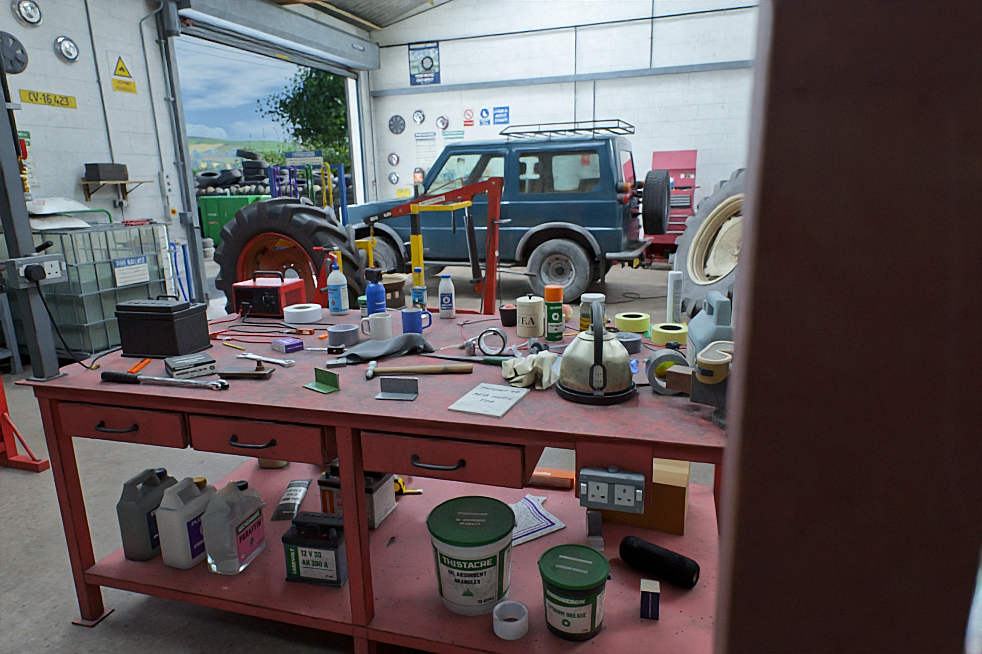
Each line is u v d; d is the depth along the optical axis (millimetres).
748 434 285
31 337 1906
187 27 7162
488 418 1528
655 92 9673
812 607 293
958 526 265
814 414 273
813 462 278
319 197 13845
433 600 1894
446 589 1828
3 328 4980
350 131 10866
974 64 228
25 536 2680
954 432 257
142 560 2137
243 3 7418
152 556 2148
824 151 249
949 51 229
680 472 2258
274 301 2692
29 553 2555
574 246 6970
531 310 2262
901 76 236
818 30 241
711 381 1405
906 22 232
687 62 9432
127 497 2096
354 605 1786
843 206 252
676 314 2268
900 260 249
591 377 1592
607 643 1703
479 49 10420
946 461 260
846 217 252
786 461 282
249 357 2099
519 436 1506
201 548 2117
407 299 7731
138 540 2116
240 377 1907
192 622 2122
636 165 10009
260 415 1718
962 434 256
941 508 265
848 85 242
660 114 9720
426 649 1747
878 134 242
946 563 270
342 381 1841
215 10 7030
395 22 10768
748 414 283
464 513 1894
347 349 2128
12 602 2257
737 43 9160
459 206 4919
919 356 255
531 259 7178
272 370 1907
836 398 269
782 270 264
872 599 283
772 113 252
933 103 234
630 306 6973
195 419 1773
